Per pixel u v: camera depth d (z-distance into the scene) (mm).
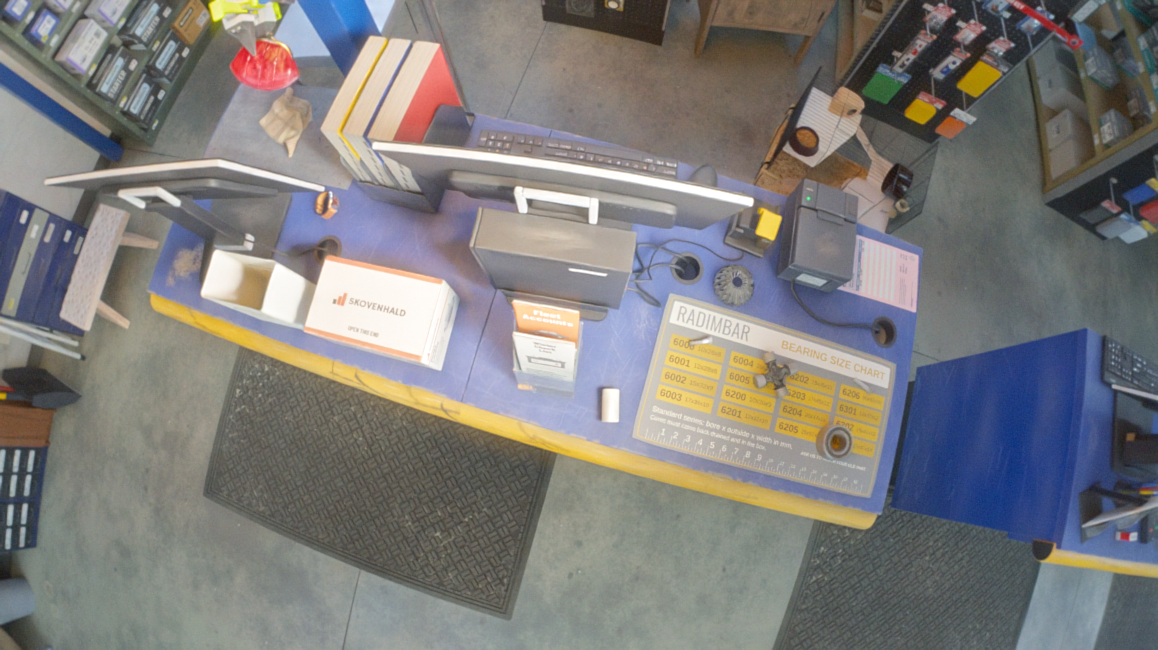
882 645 1814
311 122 1089
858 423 980
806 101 1790
